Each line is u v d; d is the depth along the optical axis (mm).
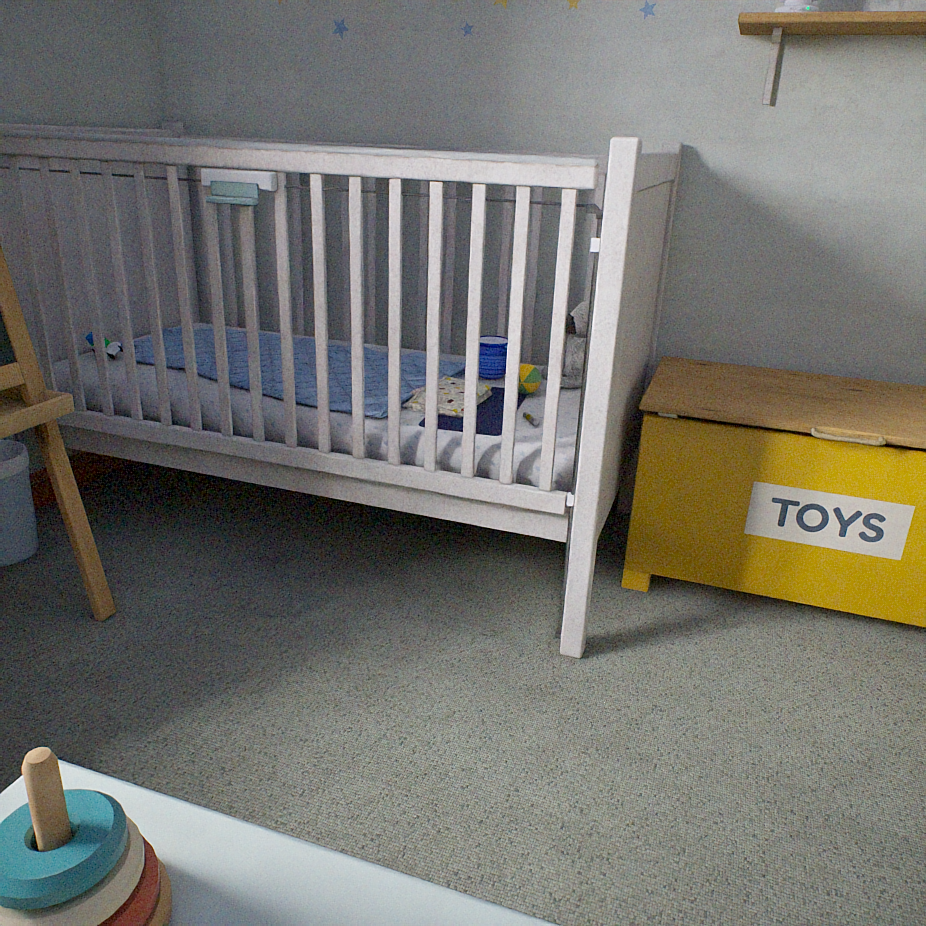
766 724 1425
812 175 1848
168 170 1525
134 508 2126
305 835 1161
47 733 1335
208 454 1770
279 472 1722
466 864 1126
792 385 1830
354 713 1409
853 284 1897
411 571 1875
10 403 1515
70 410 1500
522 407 1764
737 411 1633
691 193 1944
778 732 1406
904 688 1537
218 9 2174
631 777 1292
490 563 1925
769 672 1567
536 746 1350
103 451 1869
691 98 1875
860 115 1778
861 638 1689
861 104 1770
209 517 2094
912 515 1578
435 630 1655
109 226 1612
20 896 410
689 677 1542
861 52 1738
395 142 2139
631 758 1332
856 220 1850
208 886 502
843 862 1155
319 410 1598
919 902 1099
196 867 514
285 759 1300
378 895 500
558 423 1674
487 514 1589
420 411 1707
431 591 1796
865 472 1580
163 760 1288
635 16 1855
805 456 1607
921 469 1544
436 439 1538
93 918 424
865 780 1307
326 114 2175
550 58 1944
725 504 1695
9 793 565
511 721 1405
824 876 1131
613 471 1702
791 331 1977
